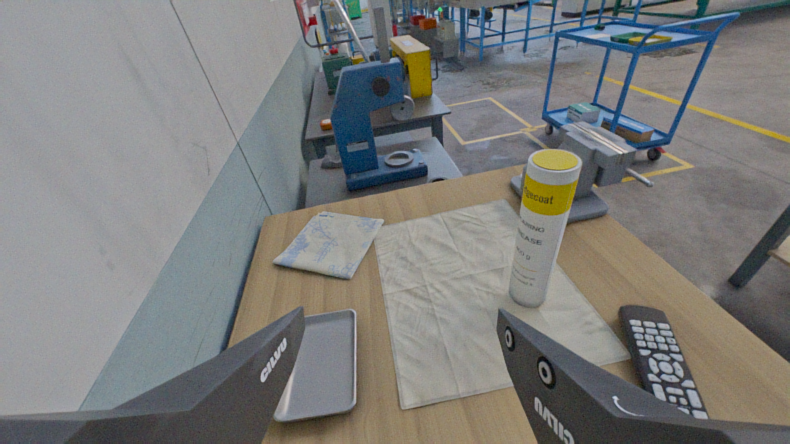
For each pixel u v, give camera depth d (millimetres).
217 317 495
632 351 375
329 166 1234
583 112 2448
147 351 348
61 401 254
